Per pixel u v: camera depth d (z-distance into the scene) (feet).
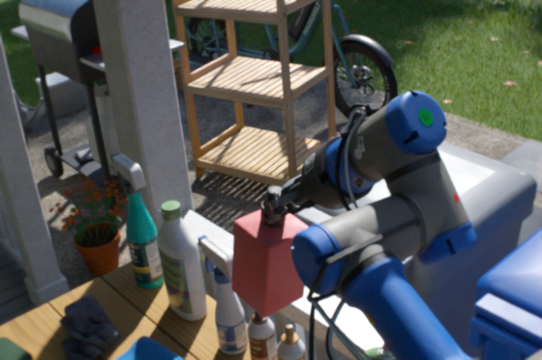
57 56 10.471
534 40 17.149
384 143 2.213
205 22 20.604
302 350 3.545
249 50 15.008
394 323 1.876
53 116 11.947
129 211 4.383
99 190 11.824
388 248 2.023
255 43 18.390
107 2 4.366
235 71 11.479
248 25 20.095
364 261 1.967
